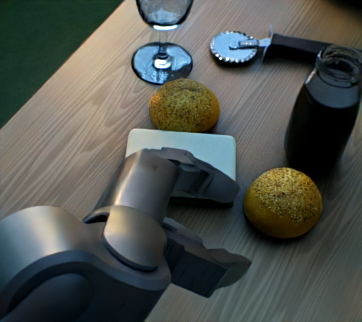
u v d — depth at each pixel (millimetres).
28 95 1085
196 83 676
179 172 468
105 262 314
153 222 375
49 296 294
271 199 588
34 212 315
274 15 802
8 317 293
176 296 560
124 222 355
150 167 420
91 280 311
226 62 745
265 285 571
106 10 1231
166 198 411
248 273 578
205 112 658
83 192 623
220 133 678
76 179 632
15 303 293
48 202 614
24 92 1089
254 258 587
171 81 680
